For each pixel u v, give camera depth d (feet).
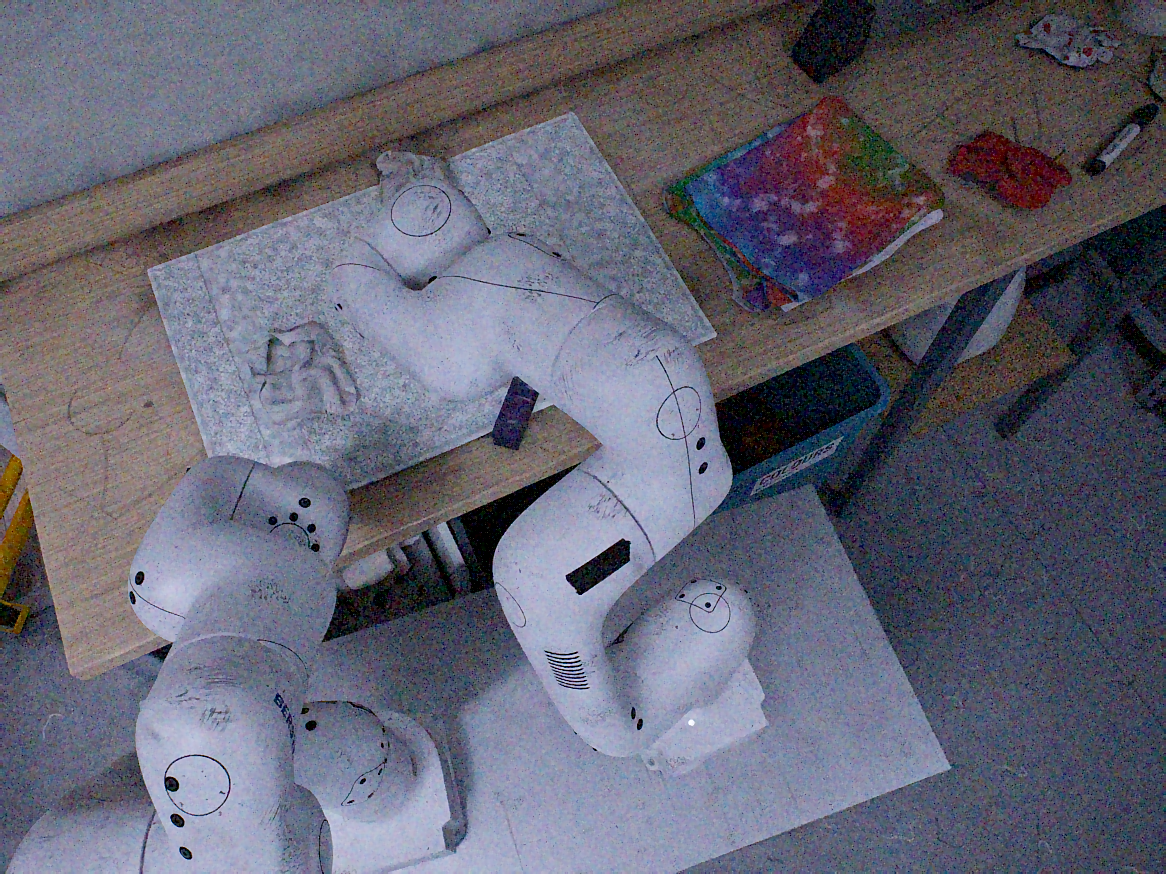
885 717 3.149
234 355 3.192
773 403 5.590
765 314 3.256
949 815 5.124
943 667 5.486
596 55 3.737
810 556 3.407
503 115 3.692
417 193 2.145
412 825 2.790
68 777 5.273
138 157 3.257
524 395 3.010
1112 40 3.793
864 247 3.294
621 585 1.876
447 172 3.484
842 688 3.194
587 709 2.083
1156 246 4.427
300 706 1.679
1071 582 5.705
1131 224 6.907
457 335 1.902
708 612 2.373
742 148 3.481
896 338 5.213
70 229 3.306
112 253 3.413
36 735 5.379
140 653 2.815
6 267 3.318
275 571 1.859
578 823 3.014
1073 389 6.306
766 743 3.117
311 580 1.914
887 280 3.314
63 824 1.656
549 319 1.811
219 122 3.286
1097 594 5.669
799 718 3.152
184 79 3.088
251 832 1.530
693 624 2.361
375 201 3.486
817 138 3.517
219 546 1.868
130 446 3.058
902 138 3.612
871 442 5.098
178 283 3.330
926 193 3.296
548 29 3.581
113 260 3.399
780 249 3.324
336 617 4.984
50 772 5.287
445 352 1.909
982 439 6.148
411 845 2.765
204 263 3.368
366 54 3.323
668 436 1.746
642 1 3.643
